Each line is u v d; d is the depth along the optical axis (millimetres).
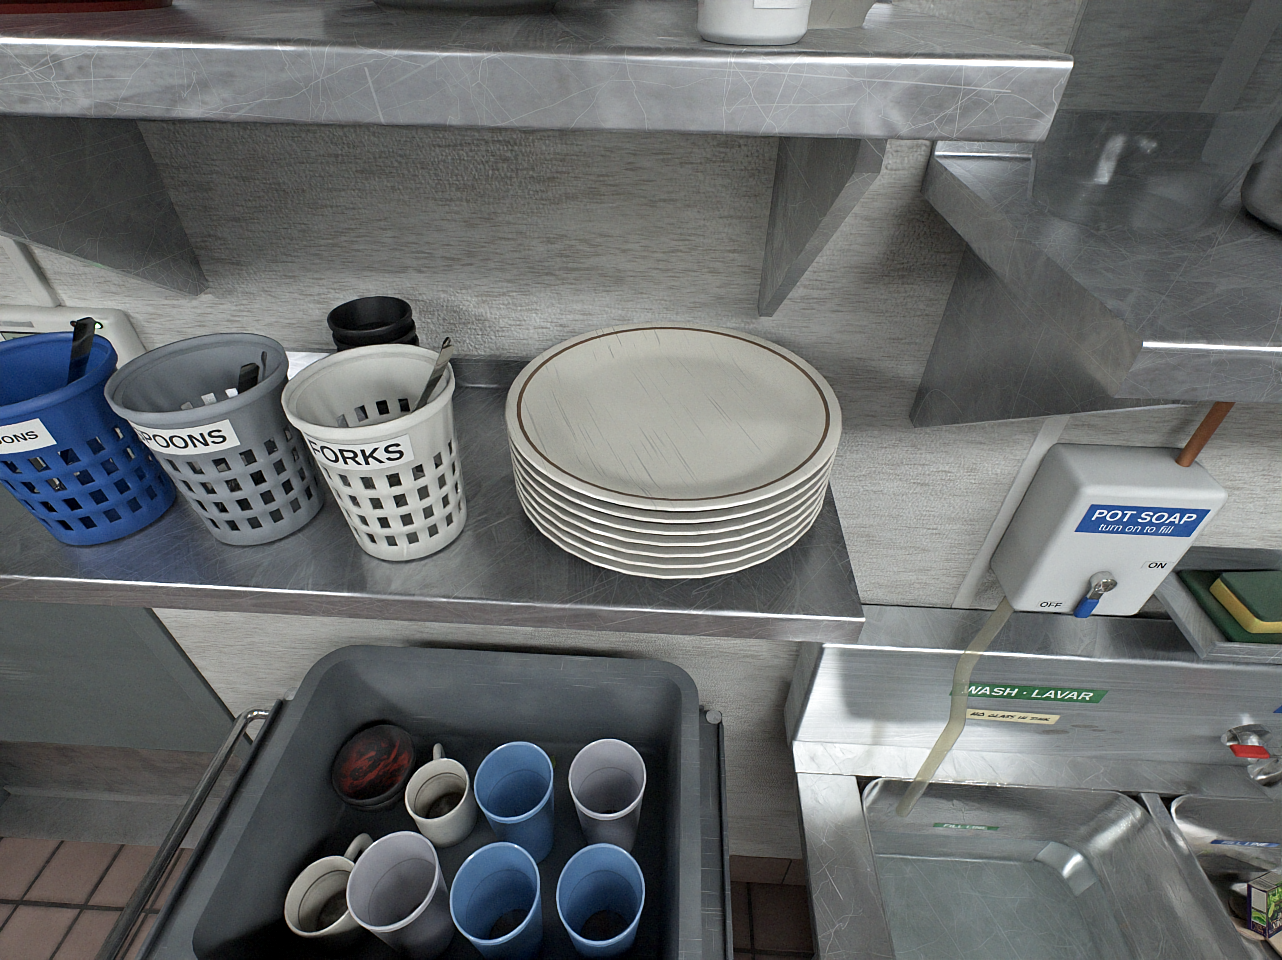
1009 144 514
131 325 669
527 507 505
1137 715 878
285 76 257
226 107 265
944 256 583
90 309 653
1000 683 846
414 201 576
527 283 620
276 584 475
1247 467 715
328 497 550
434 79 255
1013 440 708
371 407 502
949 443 715
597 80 252
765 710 1088
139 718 1426
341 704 899
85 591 483
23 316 647
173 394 486
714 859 854
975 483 750
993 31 475
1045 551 708
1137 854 910
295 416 408
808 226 395
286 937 773
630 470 462
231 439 440
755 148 534
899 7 431
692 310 629
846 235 575
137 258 552
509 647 1009
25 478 450
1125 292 318
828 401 511
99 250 516
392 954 765
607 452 478
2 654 1285
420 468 582
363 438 404
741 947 1484
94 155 508
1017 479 740
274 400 456
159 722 1433
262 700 1154
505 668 875
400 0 320
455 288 627
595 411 520
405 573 485
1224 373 286
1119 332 295
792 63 245
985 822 996
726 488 433
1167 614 879
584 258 601
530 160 549
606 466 465
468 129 536
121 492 547
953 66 243
